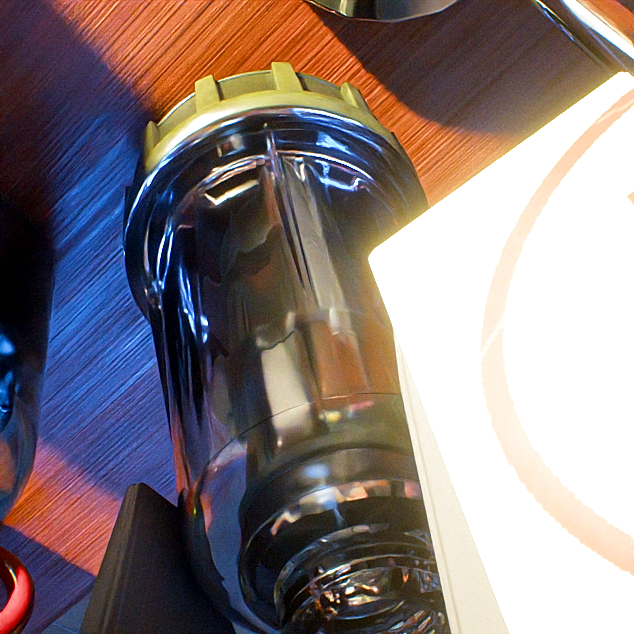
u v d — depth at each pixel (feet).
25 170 0.754
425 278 0.325
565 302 0.277
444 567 0.318
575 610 0.216
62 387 0.895
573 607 0.217
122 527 0.478
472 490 0.258
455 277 0.315
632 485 0.226
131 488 0.499
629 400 0.242
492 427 0.265
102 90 0.724
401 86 0.765
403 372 0.406
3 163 0.747
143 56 0.713
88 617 0.444
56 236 0.795
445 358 0.294
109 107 0.733
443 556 0.322
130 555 0.466
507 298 0.293
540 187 0.316
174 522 0.508
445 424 0.279
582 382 0.255
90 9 0.685
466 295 0.306
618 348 0.254
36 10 0.679
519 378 0.270
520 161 0.331
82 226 0.793
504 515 0.244
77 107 0.729
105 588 0.450
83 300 0.839
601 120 0.317
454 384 0.285
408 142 0.798
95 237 0.802
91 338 0.866
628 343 0.253
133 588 0.457
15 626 0.903
